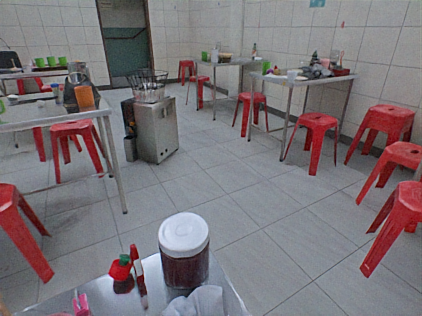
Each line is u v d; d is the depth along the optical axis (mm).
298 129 3006
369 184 1636
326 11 2487
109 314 364
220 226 1529
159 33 4960
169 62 5290
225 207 1691
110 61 5923
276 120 3296
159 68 5229
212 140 2700
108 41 5741
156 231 1489
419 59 1908
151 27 4841
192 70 5575
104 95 4472
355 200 1758
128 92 4687
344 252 1355
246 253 1346
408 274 1235
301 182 1970
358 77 2348
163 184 1936
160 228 397
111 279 415
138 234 1467
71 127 1839
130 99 2127
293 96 3111
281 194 1826
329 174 2080
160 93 2034
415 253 1351
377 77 2201
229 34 4029
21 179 1991
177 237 381
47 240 1422
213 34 4460
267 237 1450
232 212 1645
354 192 1852
